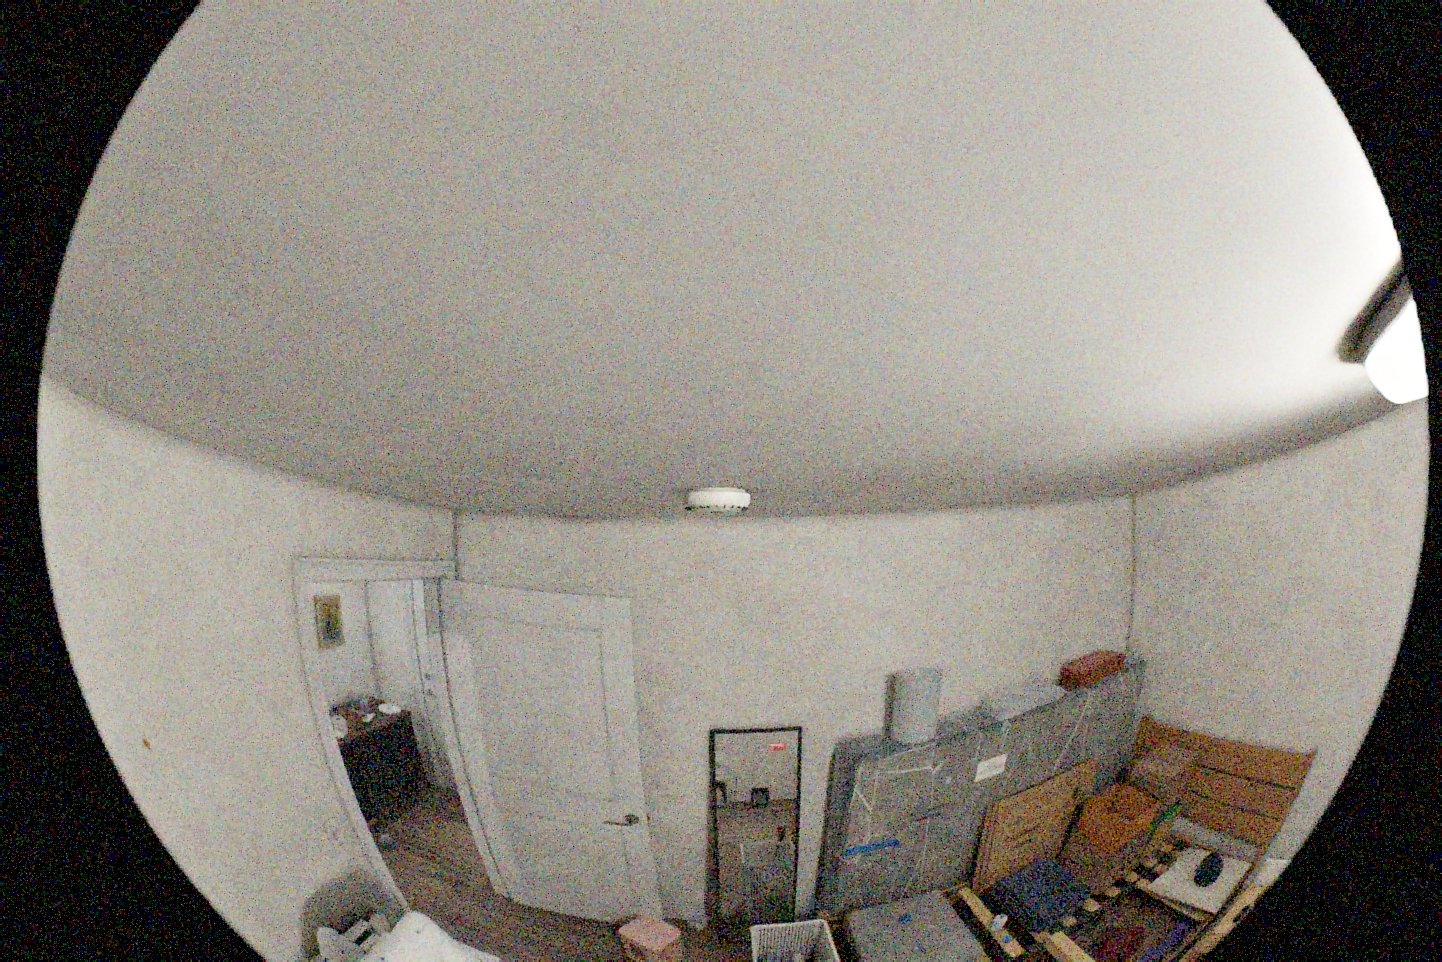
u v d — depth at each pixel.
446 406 0.343
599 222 0.143
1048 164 0.095
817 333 0.239
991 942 0.756
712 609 1.808
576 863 1.369
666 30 0.068
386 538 1.286
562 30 0.062
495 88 0.075
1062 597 1.836
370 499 1.207
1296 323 0.097
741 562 1.849
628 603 1.675
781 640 1.789
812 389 0.329
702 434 0.462
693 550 1.853
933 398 0.344
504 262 0.159
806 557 1.860
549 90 0.081
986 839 1.256
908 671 1.669
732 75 0.084
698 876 1.495
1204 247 0.096
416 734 2.408
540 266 0.166
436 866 1.294
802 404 0.365
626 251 0.163
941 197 0.125
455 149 0.093
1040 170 0.099
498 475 0.745
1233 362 0.187
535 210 0.131
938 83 0.078
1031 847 1.167
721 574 1.837
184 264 0.065
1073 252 0.137
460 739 1.515
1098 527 1.913
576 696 1.584
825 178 0.124
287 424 0.358
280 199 0.076
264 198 0.070
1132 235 0.112
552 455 0.564
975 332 0.225
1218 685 0.904
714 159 0.116
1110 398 0.317
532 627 1.638
